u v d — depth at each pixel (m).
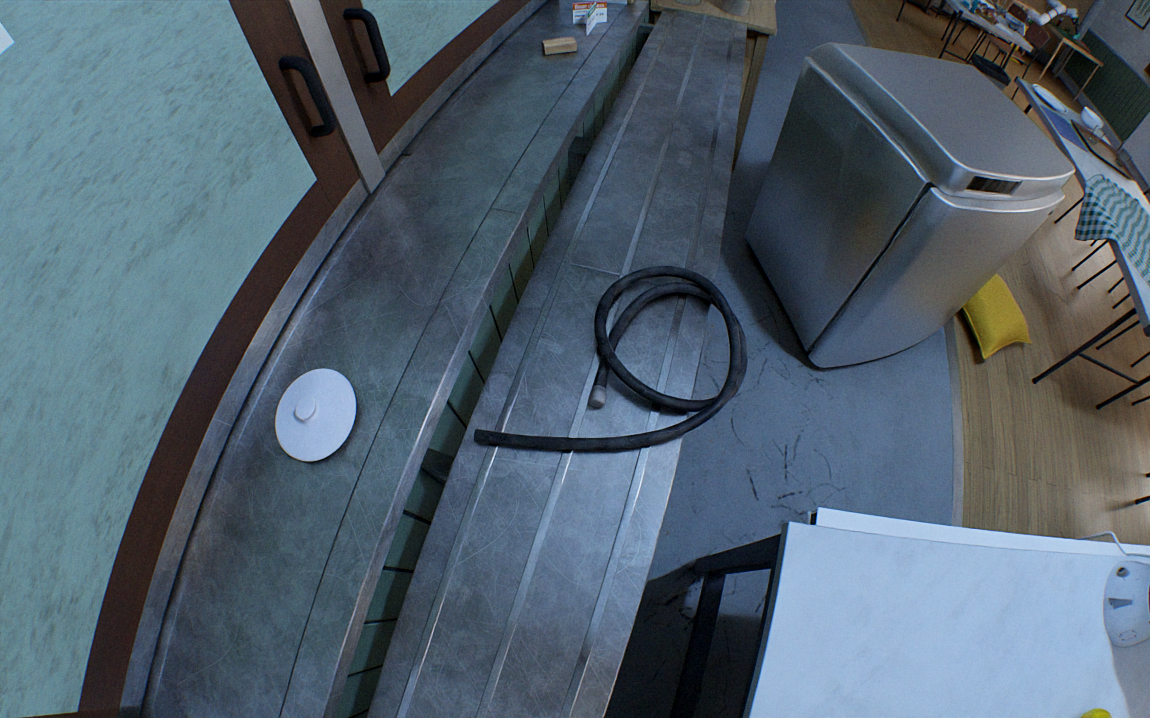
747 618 1.233
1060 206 2.169
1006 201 0.832
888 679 0.525
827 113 1.090
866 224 1.095
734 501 1.400
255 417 0.576
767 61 2.645
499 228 0.716
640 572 0.590
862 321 1.271
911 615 0.568
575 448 0.653
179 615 0.436
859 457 1.446
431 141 0.831
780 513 1.376
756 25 1.370
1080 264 1.817
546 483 0.647
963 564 0.595
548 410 0.696
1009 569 0.578
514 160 0.792
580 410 0.692
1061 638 0.497
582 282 0.797
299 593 0.470
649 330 0.754
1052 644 0.496
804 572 0.617
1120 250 0.995
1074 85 3.384
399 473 0.545
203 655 0.415
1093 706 0.412
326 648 0.442
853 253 1.187
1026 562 0.578
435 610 0.562
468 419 0.882
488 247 0.699
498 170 0.781
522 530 0.617
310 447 0.540
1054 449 1.400
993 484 1.362
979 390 1.544
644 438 0.653
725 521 1.373
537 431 0.681
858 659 0.547
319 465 0.547
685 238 0.841
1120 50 2.433
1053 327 1.689
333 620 0.459
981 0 2.421
